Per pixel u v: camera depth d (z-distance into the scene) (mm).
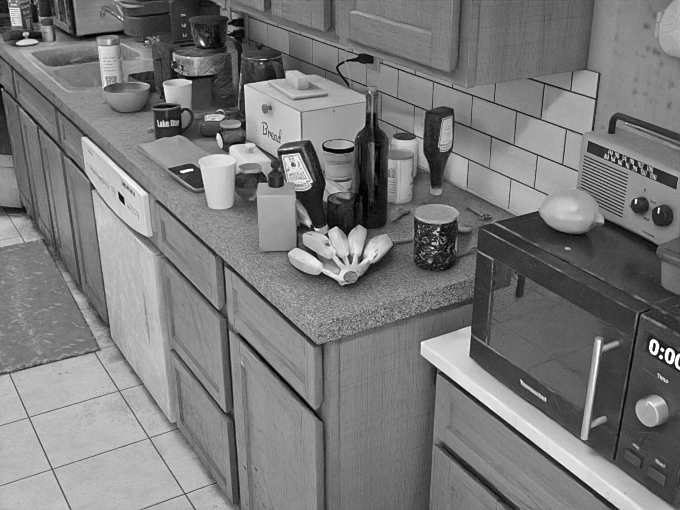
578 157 1775
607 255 1330
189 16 2933
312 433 1695
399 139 2149
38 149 3524
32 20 3886
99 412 2862
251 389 1964
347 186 2129
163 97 2865
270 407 1885
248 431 2046
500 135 1973
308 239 1713
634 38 1592
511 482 1499
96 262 3039
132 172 2345
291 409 1763
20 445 2701
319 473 1731
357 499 1785
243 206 2036
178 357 2428
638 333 1178
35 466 2608
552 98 1802
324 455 1722
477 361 1526
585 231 1382
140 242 2463
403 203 2051
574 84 1739
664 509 1207
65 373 3075
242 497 2180
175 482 2546
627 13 1593
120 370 3094
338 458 1705
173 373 2482
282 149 1797
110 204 2612
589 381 1221
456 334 1648
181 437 2742
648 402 1160
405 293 1638
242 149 2233
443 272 1719
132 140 2498
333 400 1640
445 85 2112
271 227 1782
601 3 1641
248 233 1893
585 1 1640
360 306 1592
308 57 2675
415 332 1691
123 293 2770
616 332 1214
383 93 2359
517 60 1607
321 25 1923
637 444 1226
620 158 1385
